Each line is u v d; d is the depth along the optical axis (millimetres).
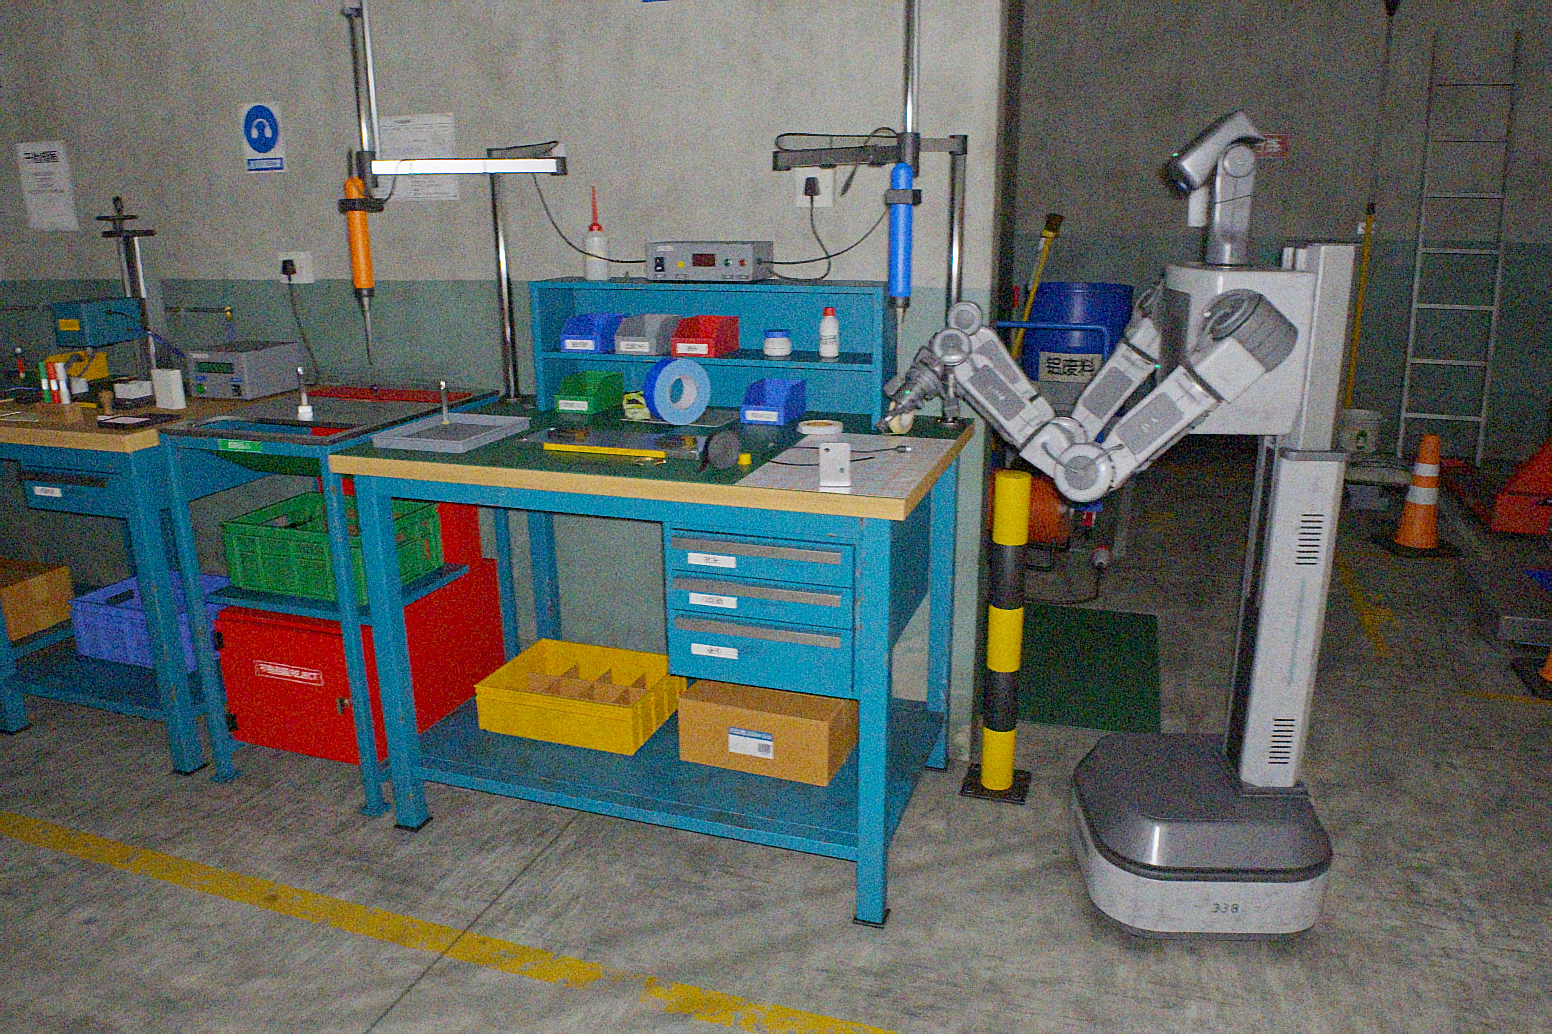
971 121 2290
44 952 1992
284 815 2471
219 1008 1860
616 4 2464
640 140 2535
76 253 3191
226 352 2716
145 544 2475
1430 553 4185
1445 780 2569
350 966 1973
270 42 2781
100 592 2970
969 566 2560
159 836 2381
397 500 2699
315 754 2551
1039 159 6134
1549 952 1957
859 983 1931
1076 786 2224
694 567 2014
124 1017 1832
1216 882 1928
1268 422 1787
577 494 2043
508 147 2412
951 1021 1836
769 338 2423
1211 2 5641
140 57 2926
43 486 2556
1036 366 5911
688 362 2363
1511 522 4382
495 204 2565
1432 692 3035
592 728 2422
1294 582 1906
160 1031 1802
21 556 3641
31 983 1908
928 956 2000
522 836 2392
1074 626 3536
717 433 1981
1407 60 5424
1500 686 3063
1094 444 1761
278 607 2485
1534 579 3568
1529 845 2295
